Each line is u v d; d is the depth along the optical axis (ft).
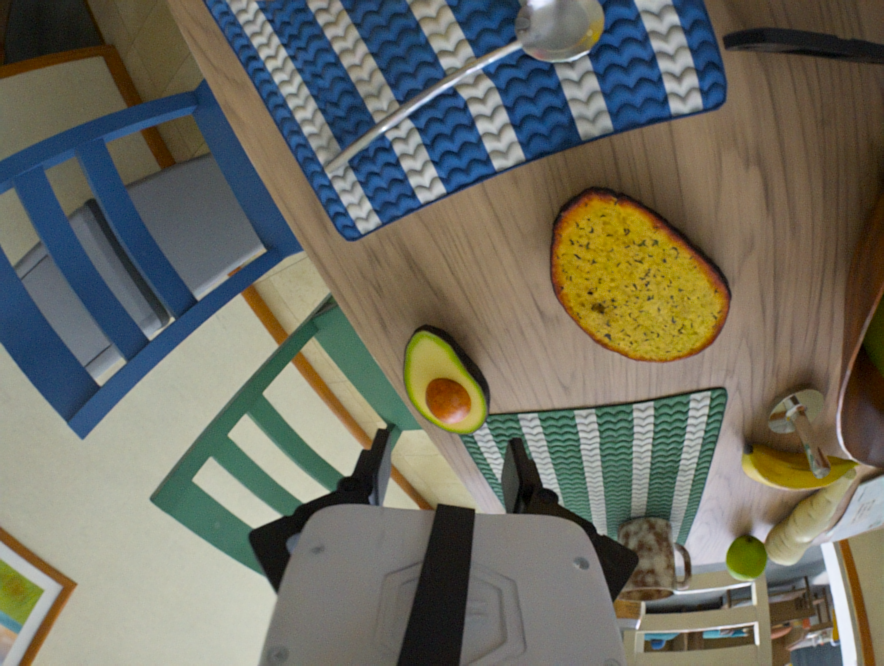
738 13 0.287
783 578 6.642
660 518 1.193
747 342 0.654
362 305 0.932
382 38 0.487
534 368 0.903
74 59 2.003
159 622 2.416
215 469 3.653
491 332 0.868
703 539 1.279
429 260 0.785
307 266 4.088
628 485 1.117
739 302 0.606
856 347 0.314
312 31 0.493
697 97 0.406
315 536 0.313
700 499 1.071
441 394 0.843
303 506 0.414
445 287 0.821
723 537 1.232
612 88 0.450
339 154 0.629
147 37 2.374
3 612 1.061
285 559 0.343
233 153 1.728
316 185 0.720
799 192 0.422
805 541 0.847
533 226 0.665
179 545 2.970
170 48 2.474
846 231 0.411
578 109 0.492
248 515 3.890
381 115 0.589
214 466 3.651
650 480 1.067
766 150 0.410
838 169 0.357
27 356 0.894
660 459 0.984
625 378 0.835
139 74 2.720
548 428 1.030
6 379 1.714
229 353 4.149
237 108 0.637
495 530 0.337
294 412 4.959
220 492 3.633
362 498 0.430
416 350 0.846
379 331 0.976
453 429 0.952
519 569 0.289
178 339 1.547
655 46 0.379
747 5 0.271
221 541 1.675
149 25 2.267
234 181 1.859
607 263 0.607
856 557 2.667
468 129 0.569
